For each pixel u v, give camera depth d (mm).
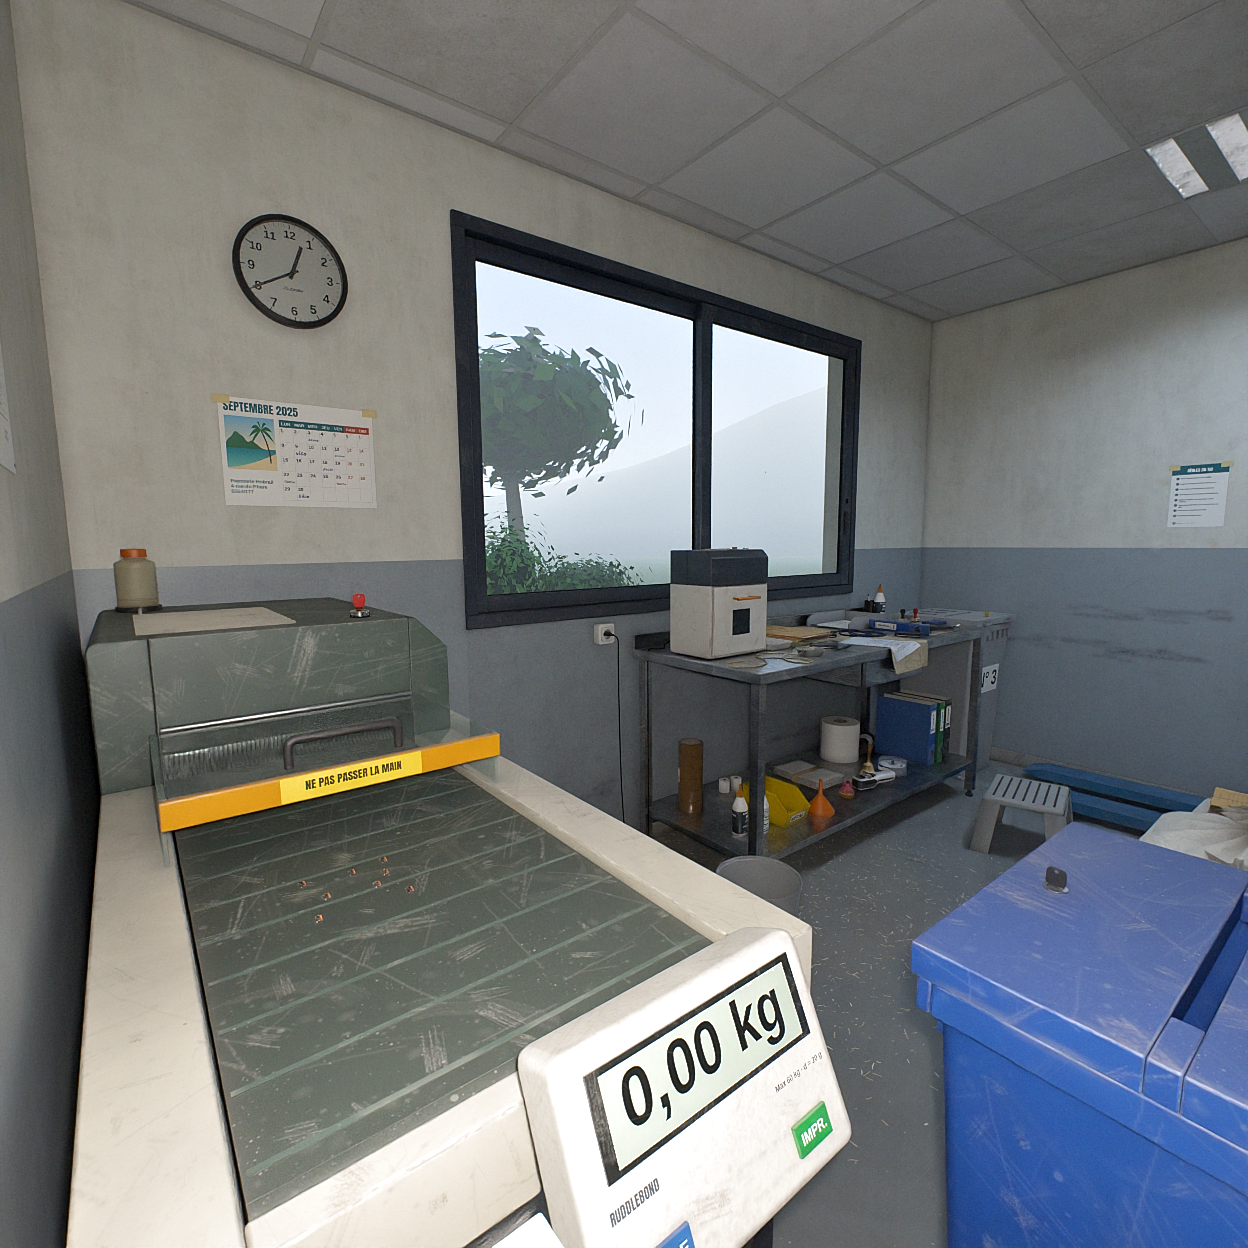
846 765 3310
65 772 1042
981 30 1704
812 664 2382
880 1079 1620
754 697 2260
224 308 1768
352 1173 422
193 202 1704
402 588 2142
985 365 3801
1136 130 2128
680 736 3001
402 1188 422
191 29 1666
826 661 2435
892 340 3764
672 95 1946
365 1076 517
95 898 756
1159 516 3222
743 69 1841
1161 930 716
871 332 3629
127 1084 493
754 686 2256
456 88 1908
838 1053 1704
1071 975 645
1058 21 1675
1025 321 3617
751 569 2545
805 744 3610
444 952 673
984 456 3848
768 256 3056
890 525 3936
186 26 1659
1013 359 3681
